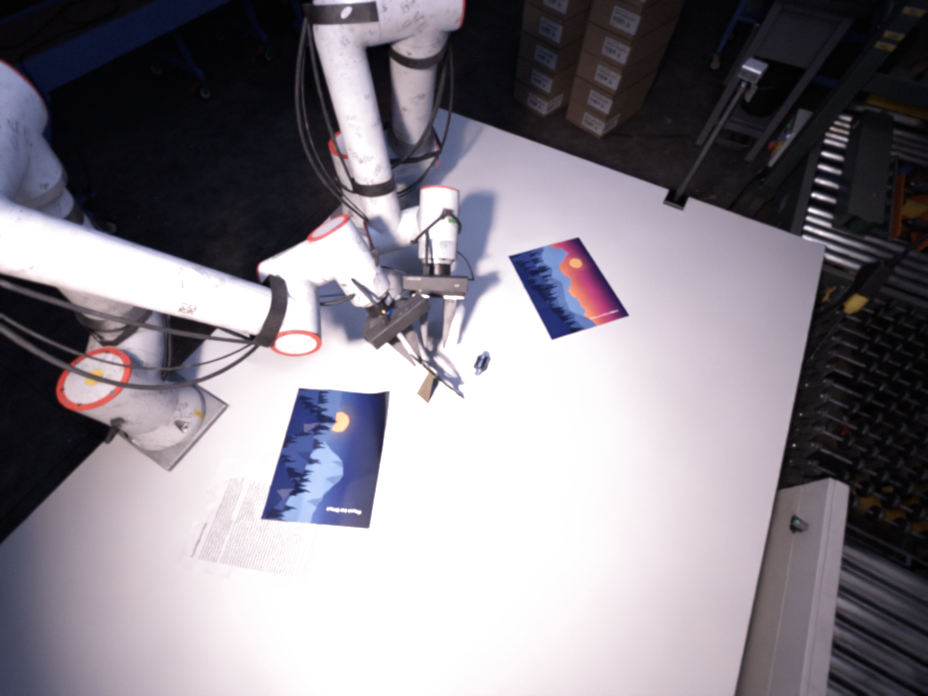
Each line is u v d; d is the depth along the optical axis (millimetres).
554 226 1176
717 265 1108
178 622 724
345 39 634
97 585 751
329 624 723
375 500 822
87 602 738
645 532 794
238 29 3059
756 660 919
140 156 2711
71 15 1993
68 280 463
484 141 1357
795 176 1653
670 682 685
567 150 2743
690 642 711
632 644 710
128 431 779
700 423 898
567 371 958
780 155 1766
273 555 773
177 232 2391
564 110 2954
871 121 1594
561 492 829
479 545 783
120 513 810
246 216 2452
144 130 2841
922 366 1539
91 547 781
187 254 2312
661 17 2301
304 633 717
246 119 2901
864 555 970
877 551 1099
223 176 2619
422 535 791
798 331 1010
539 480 840
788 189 1658
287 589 746
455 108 2964
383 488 833
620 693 678
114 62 3249
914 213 1508
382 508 814
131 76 3156
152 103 2990
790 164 1707
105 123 2878
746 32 3477
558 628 721
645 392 933
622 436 884
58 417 1856
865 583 942
